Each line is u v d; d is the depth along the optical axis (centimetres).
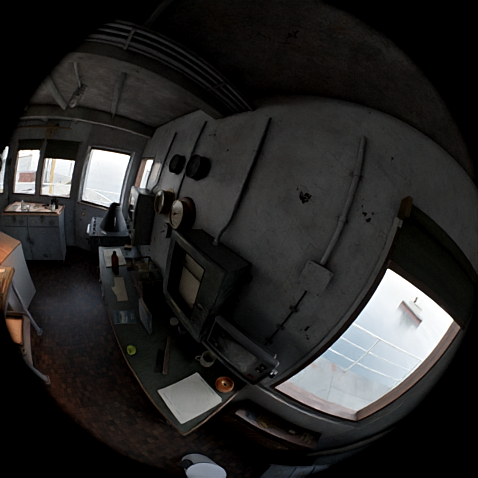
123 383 54.6
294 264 45.8
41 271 65.3
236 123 60.6
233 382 52.4
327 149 37.7
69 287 98.3
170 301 66.8
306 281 39.5
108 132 123.4
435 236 12.3
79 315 82.5
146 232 111.7
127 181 168.9
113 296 72.8
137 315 71.9
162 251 101.2
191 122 86.1
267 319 50.8
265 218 52.4
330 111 34.3
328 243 39.3
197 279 55.3
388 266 24.6
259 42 17.3
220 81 36.6
